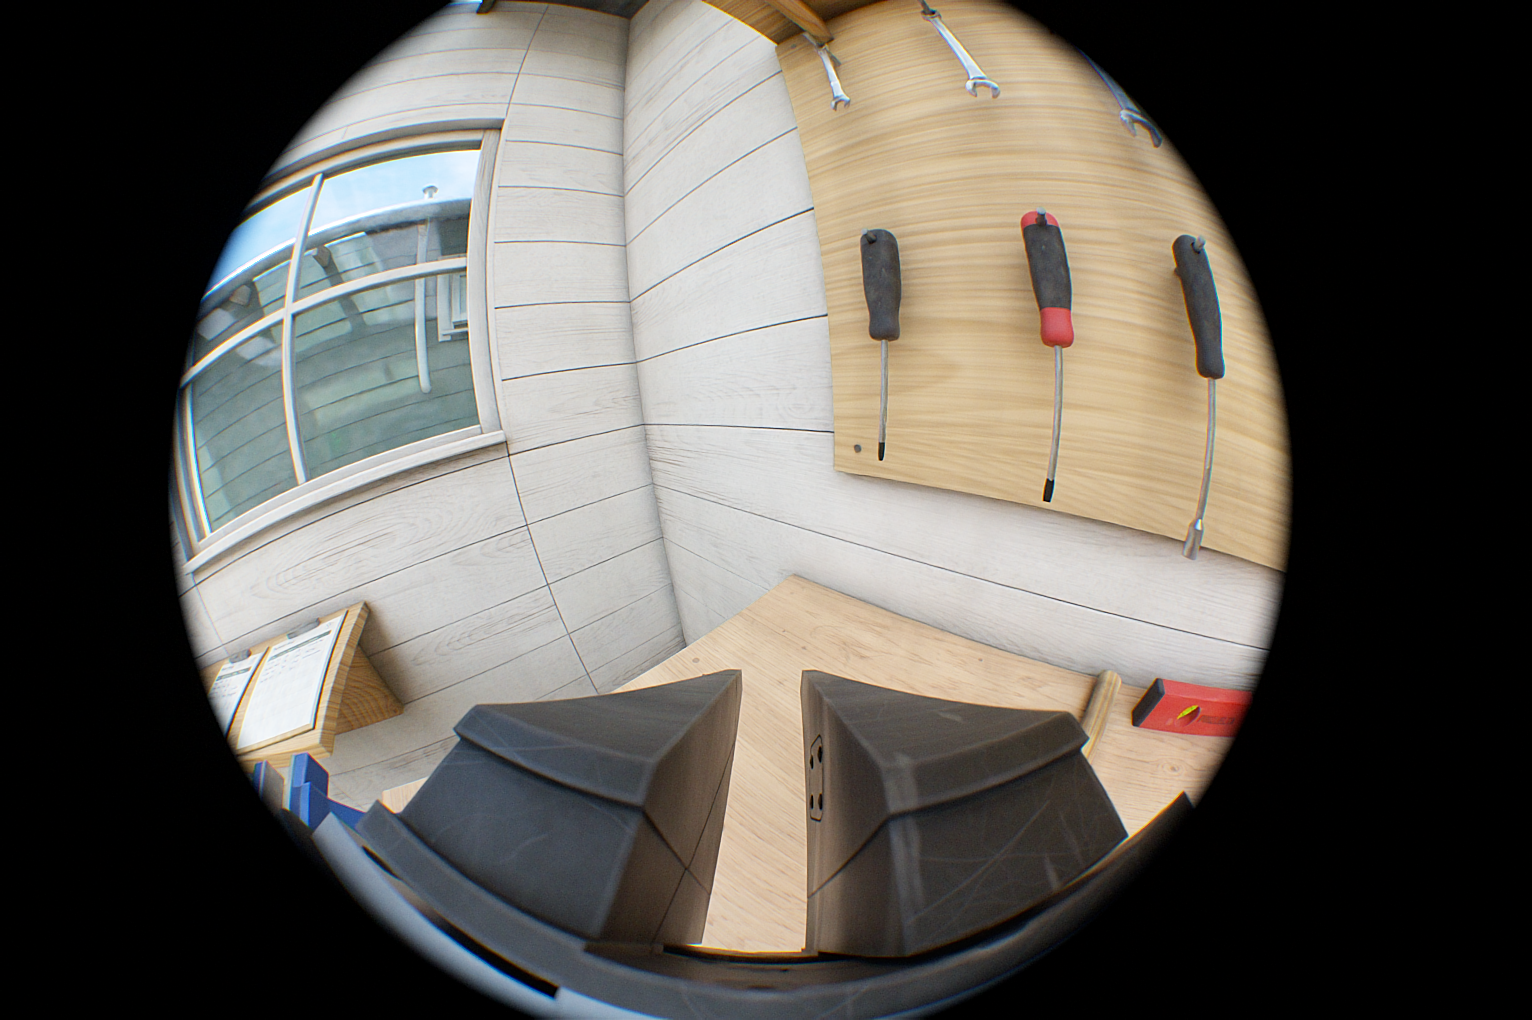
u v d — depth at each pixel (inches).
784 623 14.99
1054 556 8.31
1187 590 3.30
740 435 19.28
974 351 8.43
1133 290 3.29
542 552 23.13
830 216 10.13
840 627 14.15
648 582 30.88
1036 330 6.57
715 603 27.39
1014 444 8.29
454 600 18.22
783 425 16.73
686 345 20.51
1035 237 4.40
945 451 10.30
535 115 12.07
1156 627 4.43
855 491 14.65
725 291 16.64
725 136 12.18
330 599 10.55
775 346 15.52
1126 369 4.49
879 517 14.05
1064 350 6.06
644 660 31.91
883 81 5.12
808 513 17.15
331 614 10.24
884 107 5.98
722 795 2.21
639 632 30.96
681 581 31.04
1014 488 8.62
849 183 8.88
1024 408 7.71
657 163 16.64
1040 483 7.84
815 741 2.27
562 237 18.70
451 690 17.70
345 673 7.24
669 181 16.55
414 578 15.89
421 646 16.10
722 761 2.30
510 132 11.66
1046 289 4.79
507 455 20.20
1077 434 6.47
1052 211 4.29
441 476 16.93
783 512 18.50
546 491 22.72
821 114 7.76
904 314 9.79
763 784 7.50
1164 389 3.46
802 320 13.96
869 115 6.59
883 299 8.42
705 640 14.36
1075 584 7.66
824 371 14.00
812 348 14.05
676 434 24.29
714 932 2.90
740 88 9.71
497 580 20.67
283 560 7.39
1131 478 5.11
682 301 19.49
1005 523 9.74
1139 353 3.92
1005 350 7.61
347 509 11.85
